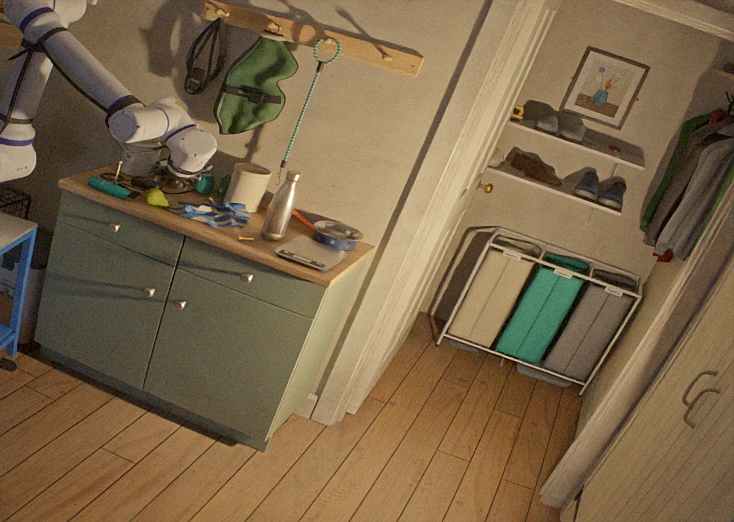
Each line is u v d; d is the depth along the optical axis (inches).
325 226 106.88
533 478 120.42
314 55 99.37
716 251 94.95
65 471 92.86
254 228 102.46
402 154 102.95
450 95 98.58
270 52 100.43
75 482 91.55
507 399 143.10
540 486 118.71
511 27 93.49
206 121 109.08
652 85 141.78
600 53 141.90
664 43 138.40
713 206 113.62
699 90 139.49
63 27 80.78
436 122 100.27
